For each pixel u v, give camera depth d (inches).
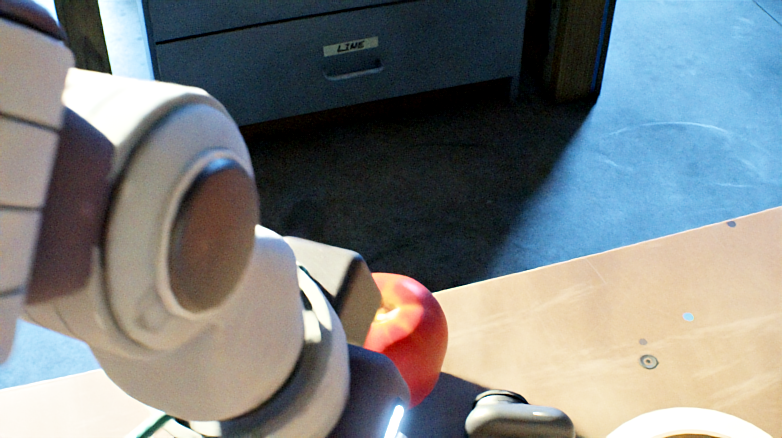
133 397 7.03
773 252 19.98
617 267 19.61
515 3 74.18
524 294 19.03
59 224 4.60
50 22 4.00
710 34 91.76
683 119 81.02
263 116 73.78
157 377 6.66
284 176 74.55
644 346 18.03
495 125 79.79
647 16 93.89
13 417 16.48
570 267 19.60
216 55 68.65
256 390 6.86
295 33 69.61
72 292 4.81
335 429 8.31
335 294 8.80
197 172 5.18
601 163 76.32
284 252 6.91
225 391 6.54
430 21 72.79
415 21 72.35
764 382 17.34
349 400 8.42
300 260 9.06
